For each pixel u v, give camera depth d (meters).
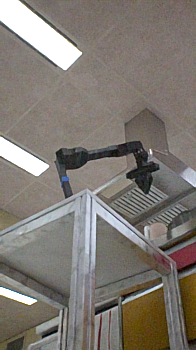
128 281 1.323
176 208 2.731
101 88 3.132
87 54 2.908
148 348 1.231
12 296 5.934
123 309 1.394
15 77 3.057
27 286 1.309
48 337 1.925
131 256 1.234
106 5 2.636
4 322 6.659
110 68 2.994
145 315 1.305
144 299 1.342
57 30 2.782
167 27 2.752
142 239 1.162
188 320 1.170
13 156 3.712
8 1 2.625
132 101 3.224
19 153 3.683
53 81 3.084
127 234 1.094
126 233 1.091
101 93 3.168
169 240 1.357
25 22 2.733
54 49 2.886
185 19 2.708
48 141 3.559
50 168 3.823
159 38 2.814
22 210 4.327
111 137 3.521
